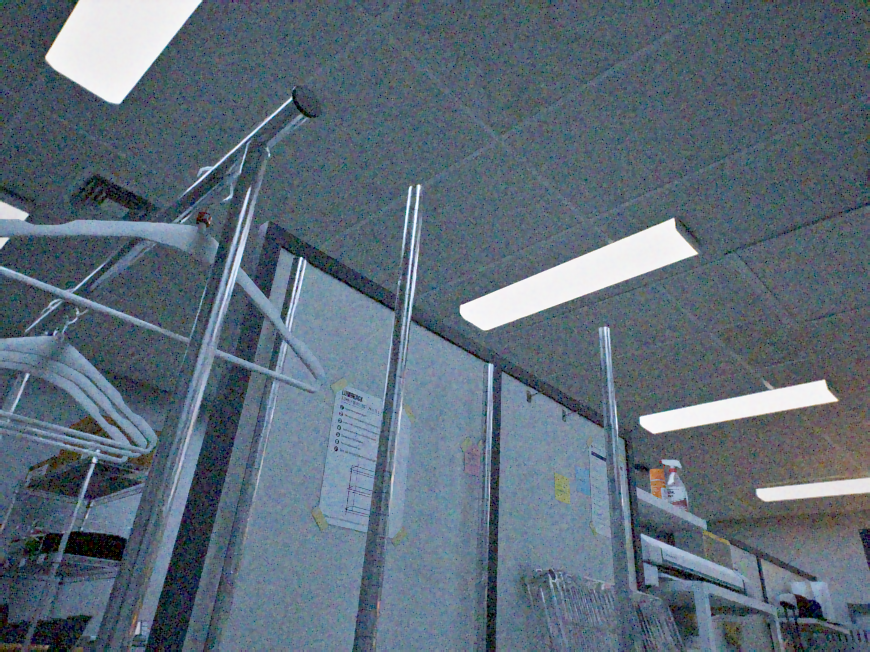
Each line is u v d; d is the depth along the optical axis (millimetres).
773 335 3403
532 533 1615
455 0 1839
